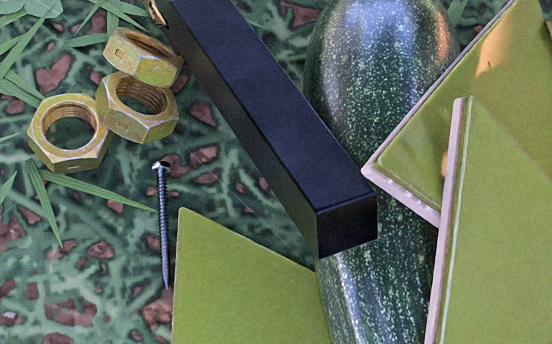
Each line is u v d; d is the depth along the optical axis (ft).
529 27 1.655
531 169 1.415
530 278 1.401
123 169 1.631
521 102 1.568
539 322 1.402
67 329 1.536
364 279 1.405
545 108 1.598
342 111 1.485
